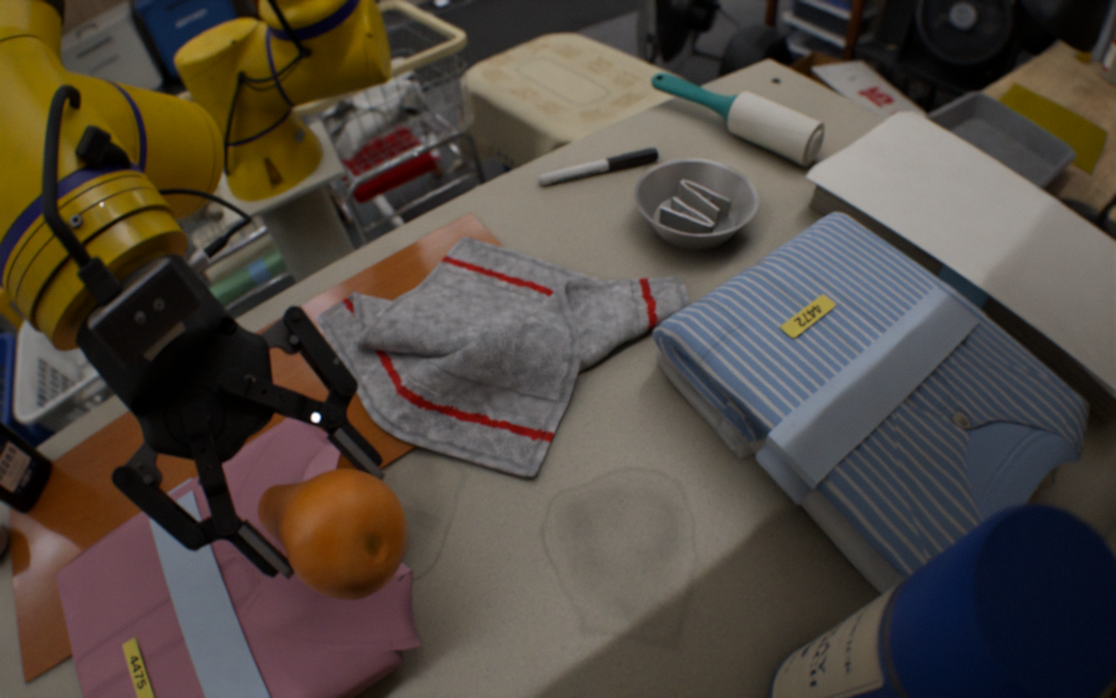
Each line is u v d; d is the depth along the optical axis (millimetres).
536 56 1868
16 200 214
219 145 412
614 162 627
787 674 291
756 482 406
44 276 222
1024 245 446
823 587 354
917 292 401
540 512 414
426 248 591
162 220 266
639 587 374
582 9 3005
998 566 132
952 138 551
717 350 394
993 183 500
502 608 376
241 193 995
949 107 736
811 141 579
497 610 375
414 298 531
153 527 391
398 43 3016
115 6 2973
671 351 430
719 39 2643
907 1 1709
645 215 534
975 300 446
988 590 129
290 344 310
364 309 535
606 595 373
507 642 361
